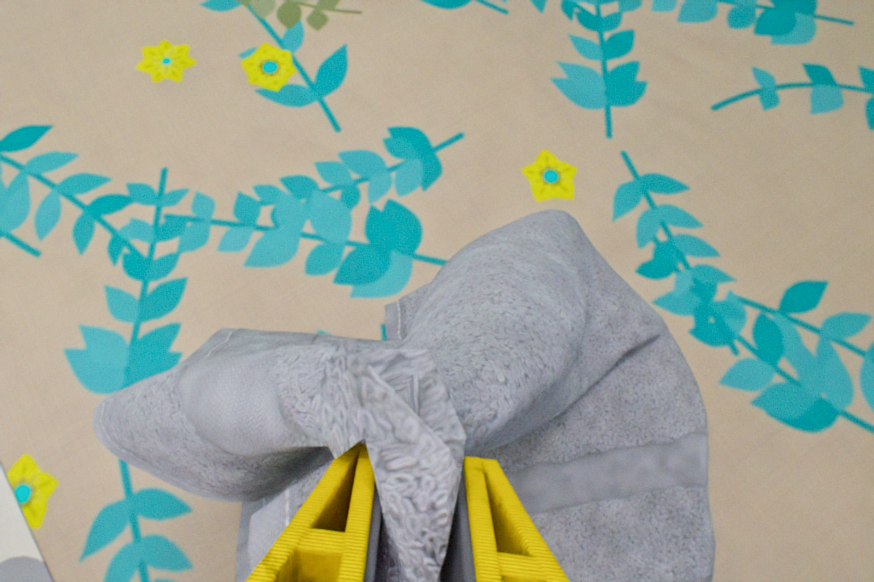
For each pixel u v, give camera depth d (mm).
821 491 246
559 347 99
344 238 283
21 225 282
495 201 291
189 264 277
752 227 289
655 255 283
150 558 233
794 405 259
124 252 278
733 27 333
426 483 50
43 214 284
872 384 263
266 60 319
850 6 340
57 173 292
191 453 98
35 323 265
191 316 268
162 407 97
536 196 293
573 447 239
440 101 312
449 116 308
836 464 250
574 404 241
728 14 336
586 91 316
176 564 232
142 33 324
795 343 269
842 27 334
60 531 236
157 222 284
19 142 298
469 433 63
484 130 306
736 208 292
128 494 241
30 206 286
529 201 292
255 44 323
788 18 336
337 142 302
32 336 263
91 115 305
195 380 86
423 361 66
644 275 279
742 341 268
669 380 243
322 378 59
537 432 239
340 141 302
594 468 238
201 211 286
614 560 228
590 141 305
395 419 52
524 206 291
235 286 273
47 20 326
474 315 95
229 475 99
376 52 322
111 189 290
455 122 307
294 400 65
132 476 243
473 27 330
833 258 284
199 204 288
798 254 284
